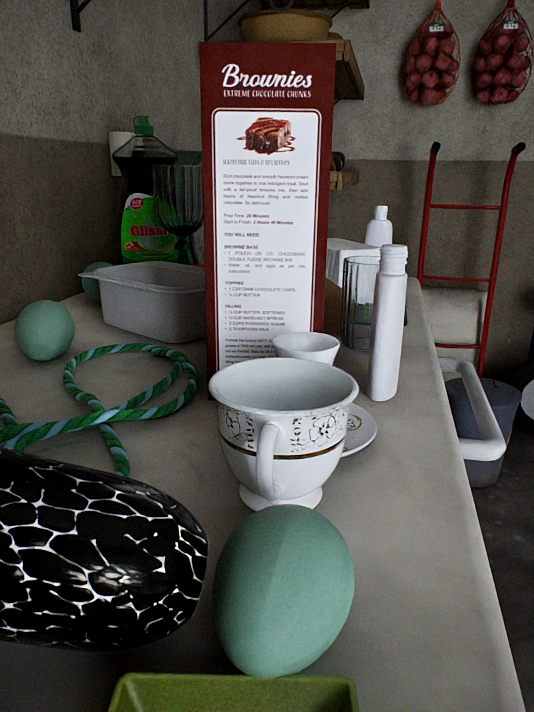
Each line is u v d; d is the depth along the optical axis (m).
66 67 0.962
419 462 0.389
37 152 0.902
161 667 0.227
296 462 0.297
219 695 0.199
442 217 2.489
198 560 0.226
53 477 0.218
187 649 0.236
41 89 0.899
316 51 0.395
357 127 2.444
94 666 0.227
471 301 2.401
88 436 0.420
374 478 0.368
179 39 1.440
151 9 1.267
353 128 2.449
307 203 0.429
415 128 2.397
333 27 2.340
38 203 0.915
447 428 0.443
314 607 0.203
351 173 1.957
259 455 0.266
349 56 1.514
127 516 0.216
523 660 1.251
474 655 0.235
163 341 0.651
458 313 2.381
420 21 2.267
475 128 2.349
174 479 0.364
